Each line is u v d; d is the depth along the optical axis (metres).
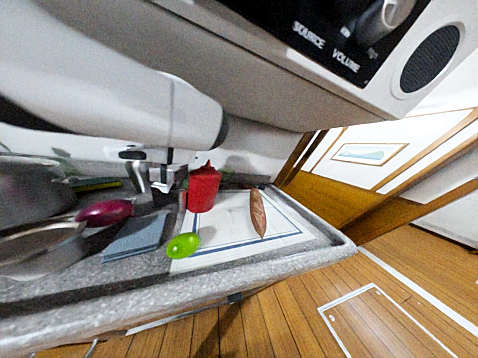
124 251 0.164
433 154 0.758
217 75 0.182
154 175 0.211
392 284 0.822
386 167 0.948
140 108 0.077
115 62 0.065
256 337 0.486
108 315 0.103
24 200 0.178
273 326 0.525
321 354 0.471
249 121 0.425
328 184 1.374
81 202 0.268
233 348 0.450
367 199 1.023
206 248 0.206
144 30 0.124
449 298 0.792
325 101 0.204
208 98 0.105
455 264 1.142
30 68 0.050
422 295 0.779
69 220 0.153
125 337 0.433
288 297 0.642
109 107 0.070
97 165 0.391
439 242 1.508
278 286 0.688
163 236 0.215
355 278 0.820
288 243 0.251
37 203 0.192
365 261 0.987
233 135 0.445
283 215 0.365
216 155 0.483
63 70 0.055
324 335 0.524
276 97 0.220
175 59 0.161
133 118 0.080
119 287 0.137
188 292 0.128
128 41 0.143
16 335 0.087
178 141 0.112
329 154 1.428
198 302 0.151
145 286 0.141
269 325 0.526
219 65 0.158
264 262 0.180
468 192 0.692
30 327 0.091
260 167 0.581
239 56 0.137
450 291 0.845
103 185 0.336
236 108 0.320
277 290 0.667
